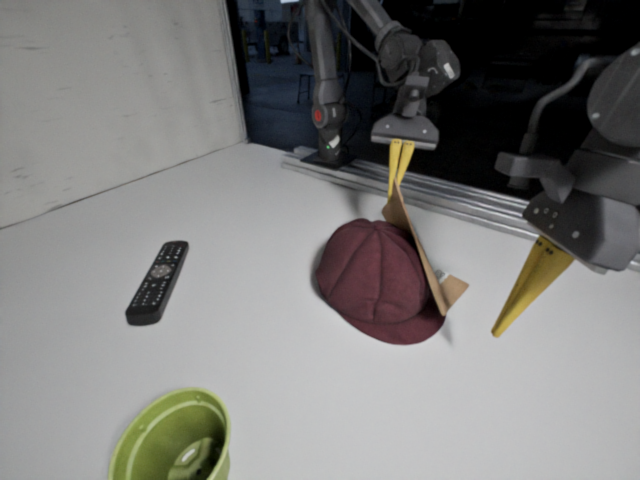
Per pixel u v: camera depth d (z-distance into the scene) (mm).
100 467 293
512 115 4967
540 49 4642
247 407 339
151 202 724
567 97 6229
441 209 678
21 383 360
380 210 699
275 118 4732
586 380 367
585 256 226
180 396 272
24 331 421
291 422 326
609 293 486
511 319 314
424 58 492
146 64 751
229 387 357
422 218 671
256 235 614
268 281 505
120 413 333
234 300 470
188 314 447
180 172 870
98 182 754
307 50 15847
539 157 239
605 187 228
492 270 530
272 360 386
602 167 227
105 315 444
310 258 555
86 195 743
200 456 297
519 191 2701
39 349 398
